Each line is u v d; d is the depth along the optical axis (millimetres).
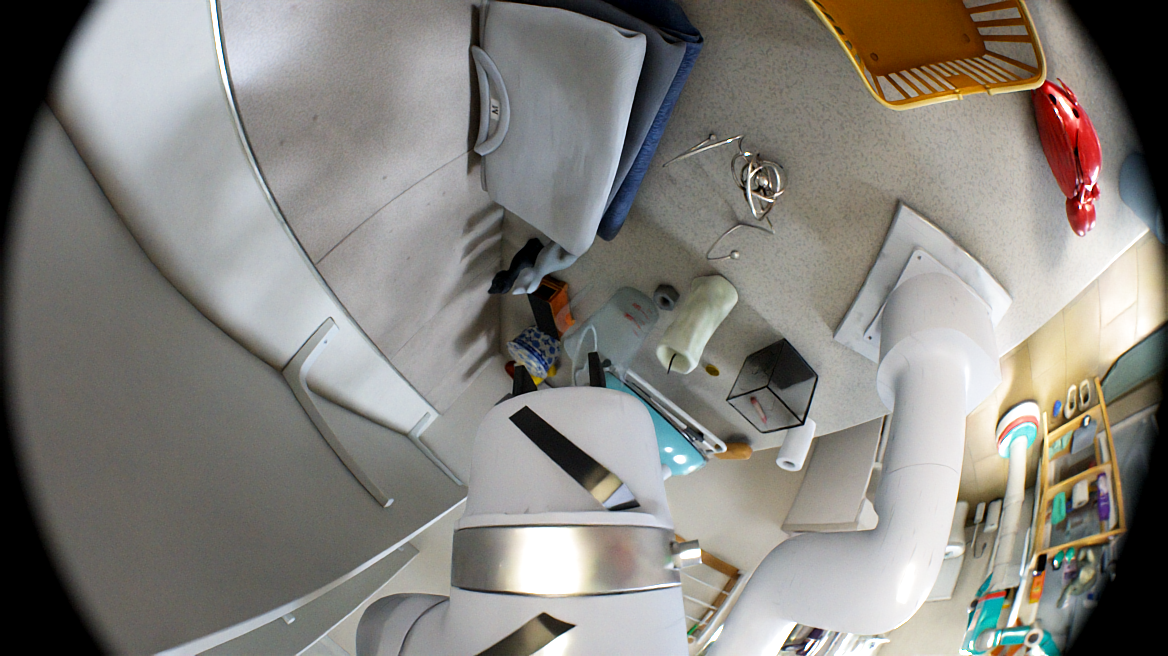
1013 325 96
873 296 239
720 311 361
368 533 195
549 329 642
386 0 124
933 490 90
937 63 55
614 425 114
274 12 52
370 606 73
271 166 152
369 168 255
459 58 239
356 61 154
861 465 912
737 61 192
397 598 80
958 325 126
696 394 585
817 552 147
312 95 143
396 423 761
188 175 76
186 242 102
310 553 105
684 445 533
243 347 217
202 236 119
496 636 55
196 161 78
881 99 93
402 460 560
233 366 170
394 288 426
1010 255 80
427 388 785
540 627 55
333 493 202
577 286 581
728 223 319
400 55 185
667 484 1112
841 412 372
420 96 242
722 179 288
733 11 155
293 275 253
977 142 68
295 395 292
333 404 436
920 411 135
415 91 232
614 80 188
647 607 64
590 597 63
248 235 172
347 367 440
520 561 70
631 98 200
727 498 1126
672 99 225
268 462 139
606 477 84
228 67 53
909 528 87
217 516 52
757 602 160
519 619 58
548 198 330
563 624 56
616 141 236
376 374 538
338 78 153
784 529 1070
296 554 92
